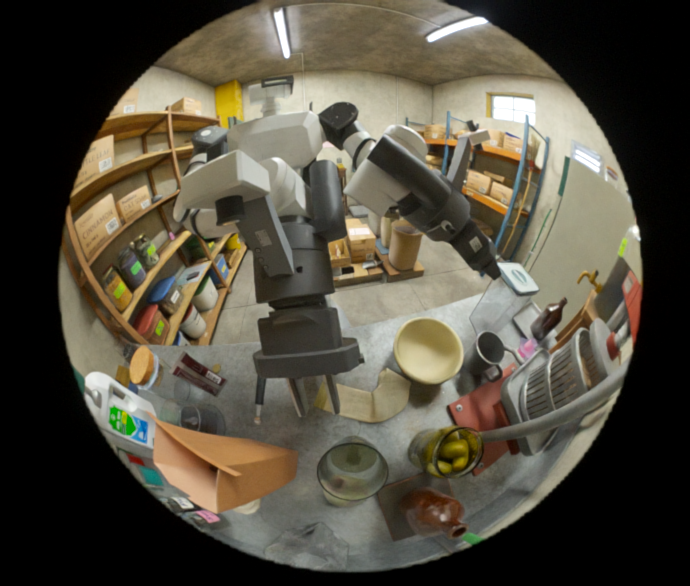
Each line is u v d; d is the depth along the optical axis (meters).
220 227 0.216
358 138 0.386
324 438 0.246
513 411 0.136
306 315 0.153
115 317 0.286
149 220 0.776
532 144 0.642
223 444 0.116
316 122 0.338
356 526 0.084
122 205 0.330
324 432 0.256
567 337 0.180
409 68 1.328
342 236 0.183
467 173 1.723
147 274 0.637
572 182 0.217
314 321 0.156
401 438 0.239
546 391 0.101
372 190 0.186
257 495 0.071
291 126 0.308
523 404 0.135
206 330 1.228
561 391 0.073
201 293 1.255
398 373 0.348
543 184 0.975
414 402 0.294
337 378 0.346
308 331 0.155
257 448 0.160
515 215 1.571
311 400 0.307
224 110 1.414
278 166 0.135
